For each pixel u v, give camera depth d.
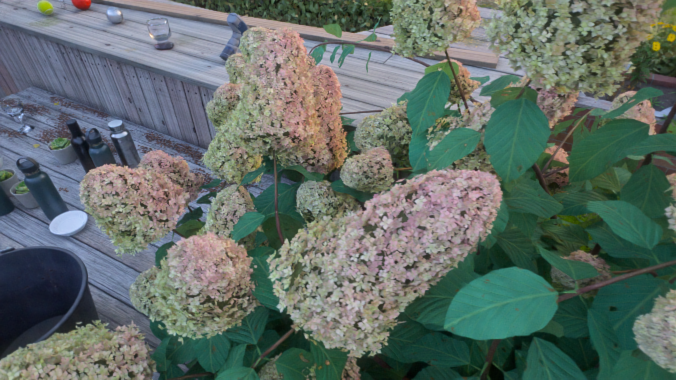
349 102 1.540
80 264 1.122
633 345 0.542
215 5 5.035
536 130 0.610
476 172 0.547
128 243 0.855
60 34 1.994
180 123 1.941
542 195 0.854
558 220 1.070
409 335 0.957
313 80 0.972
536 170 1.050
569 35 0.517
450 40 0.706
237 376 0.637
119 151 1.715
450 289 0.612
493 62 1.730
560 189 1.743
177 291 0.620
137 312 1.312
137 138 2.012
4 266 1.163
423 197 0.536
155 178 0.884
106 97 2.114
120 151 1.714
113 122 1.672
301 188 0.860
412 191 0.589
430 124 0.782
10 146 1.961
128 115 2.115
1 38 2.267
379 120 0.906
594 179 0.905
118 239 0.853
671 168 2.761
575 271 0.563
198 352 0.740
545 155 1.338
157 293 0.665
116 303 1.336
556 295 0.513
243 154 1.054
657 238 0.506
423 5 0.710
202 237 0.645
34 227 1.581
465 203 0.517
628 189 0.829
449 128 0.805
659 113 2.666
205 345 0.732
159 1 2.359
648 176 0.830
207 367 0.744
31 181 1.484
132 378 0.695
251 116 0.773
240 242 0.844
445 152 0.726
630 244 0.806
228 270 0.608
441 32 0.721
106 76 2.007
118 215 0.825
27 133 2.039
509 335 0.480
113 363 0.678
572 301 0.751
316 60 1.605
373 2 3.960
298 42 0.848
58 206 1.580
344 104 1.530
